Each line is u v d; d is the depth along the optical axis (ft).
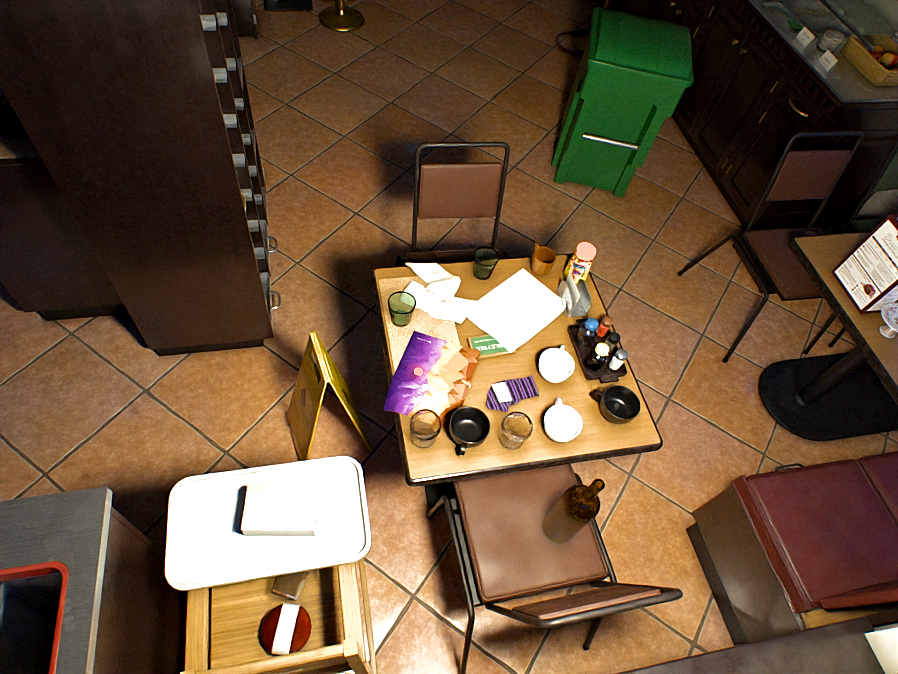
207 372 7.911
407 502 7.216
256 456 7.331
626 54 8.668
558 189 10.810
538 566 5.451
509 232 10.039
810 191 8.204
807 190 8.181
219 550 4.456
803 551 5.910
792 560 5.868
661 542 7.288
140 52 4.560
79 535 3.775
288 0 13.380
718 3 10.580
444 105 11.866
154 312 7.141
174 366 7.913
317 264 9.174
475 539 5.522
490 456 5.112
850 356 7.708
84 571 3.662
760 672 3.669
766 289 8.007
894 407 8.755
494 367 5.634
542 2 14.737
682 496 7.665
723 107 10.736
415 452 5.056
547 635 6.553
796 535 5.993
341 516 4.701
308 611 4.808
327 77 11.969
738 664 3.681
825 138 8.814
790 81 9.210
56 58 4.478
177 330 7.517
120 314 8.254
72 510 3.856
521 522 5.664
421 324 5.807
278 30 12.721
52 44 4.390
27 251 6.927
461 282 6.186
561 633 6.575
